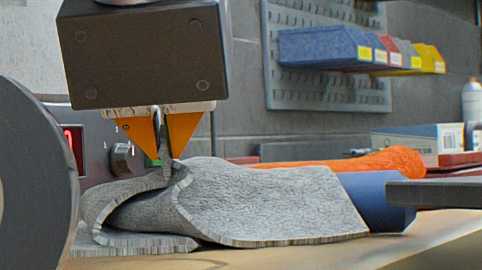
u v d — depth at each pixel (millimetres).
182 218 571
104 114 602
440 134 2221
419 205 527
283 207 597
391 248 536
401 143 2303
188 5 540
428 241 564
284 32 2382
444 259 559
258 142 2313
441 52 3704
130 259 542
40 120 307
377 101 2986
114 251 569
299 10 2529
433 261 541
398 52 2590
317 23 2628
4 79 309
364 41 2393
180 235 585
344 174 617
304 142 2474
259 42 2348
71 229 311
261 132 2330
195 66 554
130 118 603
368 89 2944
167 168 614
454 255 577
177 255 556
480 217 715
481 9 4214
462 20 3997
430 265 535
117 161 861
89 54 562
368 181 607
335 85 2713
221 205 604
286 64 2380
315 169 616
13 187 308
